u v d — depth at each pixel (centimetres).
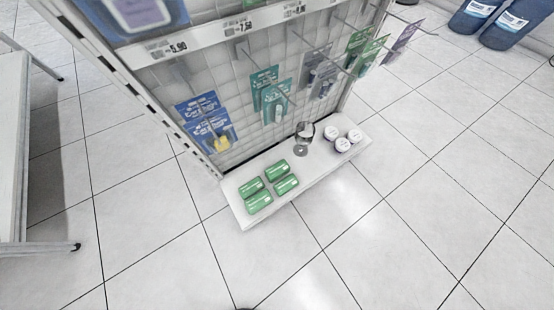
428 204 86.5
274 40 41.5
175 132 41.9
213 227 79.3
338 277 71.4
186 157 95.9
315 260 74.1
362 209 84.7
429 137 106.1
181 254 74.0
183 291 68.1
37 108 110.0
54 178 88.6
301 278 71.0
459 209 85.7
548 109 119.6
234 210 69.0
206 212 82.4
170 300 66.7
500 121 113.5
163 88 34.2
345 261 74.1
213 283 69.5
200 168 93.0
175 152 97.3
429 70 137.0
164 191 86.7
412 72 135.4
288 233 78.8
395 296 68.8
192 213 82.0
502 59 146.2
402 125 110.1
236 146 67.0
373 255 75.4
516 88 129.2
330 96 80.3
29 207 81.7
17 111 80.6
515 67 141.3
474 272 73.3
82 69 128.5
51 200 83.4
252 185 71.4
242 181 74.8
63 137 100.3
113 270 70.8
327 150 83.1
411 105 118.5
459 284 71.2
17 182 66.0
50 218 79.6
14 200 62.3
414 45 153.2
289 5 35.4
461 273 73.0
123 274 70.3
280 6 34.5
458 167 96.8
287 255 74.7
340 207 84.9
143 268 71.4
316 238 78.1
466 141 105.3
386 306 67.3
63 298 66.3
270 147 88.7
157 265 72.0
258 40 39.2
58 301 65.8
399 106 117.8
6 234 56.5
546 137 108.1
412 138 105.5
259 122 63.6
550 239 80.1
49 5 19.1
